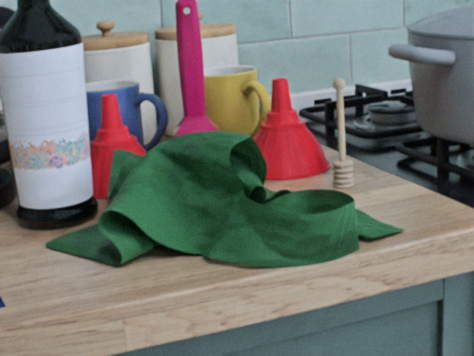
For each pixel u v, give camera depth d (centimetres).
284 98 91.8
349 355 75.3
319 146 92.8
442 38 84.5
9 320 58.9
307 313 71.7
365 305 73.7
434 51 83.2
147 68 109.2
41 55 74.2
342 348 74.8
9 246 74.7
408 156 96.8
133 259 69.7
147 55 109.1
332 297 67.4
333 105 114.6
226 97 101.5
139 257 70.1
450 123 86.8
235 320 64.6
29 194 78.3
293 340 72.7
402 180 86.9
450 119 86.6
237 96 101.7
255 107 104.0
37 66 74.4
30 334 58.8
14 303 61.9
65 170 77.8
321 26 129.5
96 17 116.6
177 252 70.7
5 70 75.2
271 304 65.5
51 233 77.6
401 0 133.9
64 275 67.0
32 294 63.5
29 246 74.4
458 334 78.6
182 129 94.6
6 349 58.4
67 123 76.9
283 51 128.2
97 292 63.2
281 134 91.0
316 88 131.6
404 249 69.0
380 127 115.0
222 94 101.4
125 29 118.5
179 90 111.3
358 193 83.5
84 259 70.4
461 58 83.2
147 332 62.1
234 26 112.8
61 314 59.6
